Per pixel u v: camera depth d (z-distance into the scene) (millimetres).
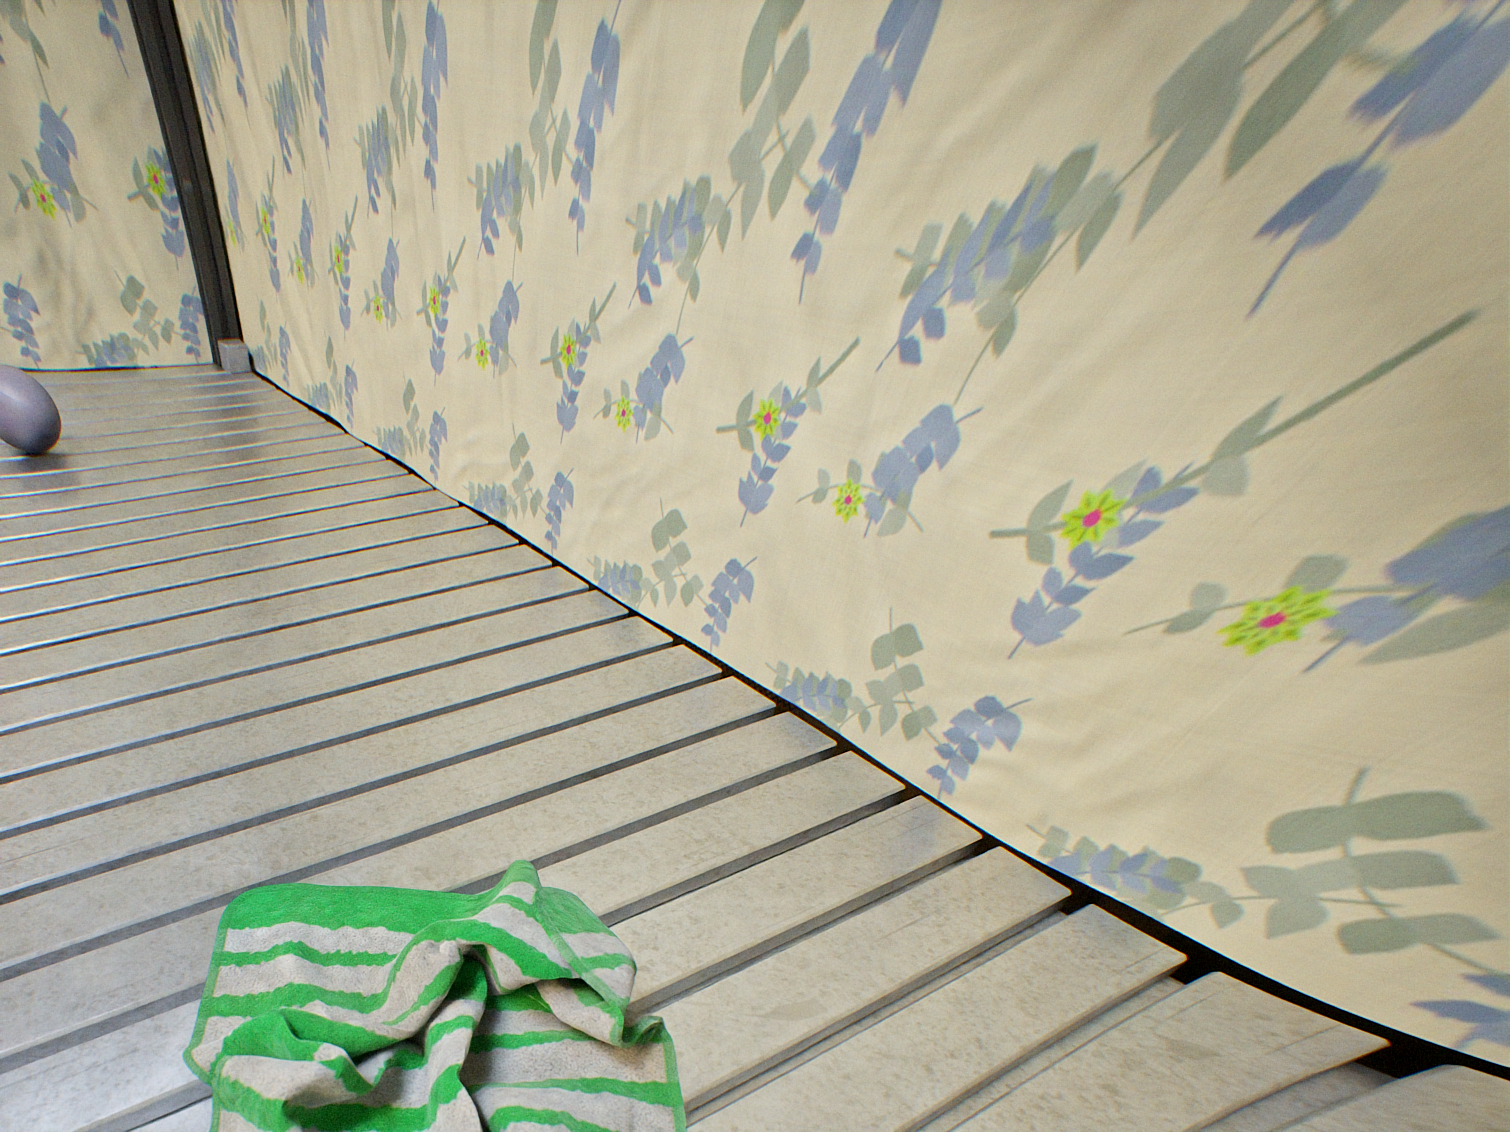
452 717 494
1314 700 328
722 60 435
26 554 647
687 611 557
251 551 657
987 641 394
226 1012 334
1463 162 297
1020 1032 336
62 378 985
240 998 339
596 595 613
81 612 580
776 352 442
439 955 312
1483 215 296
